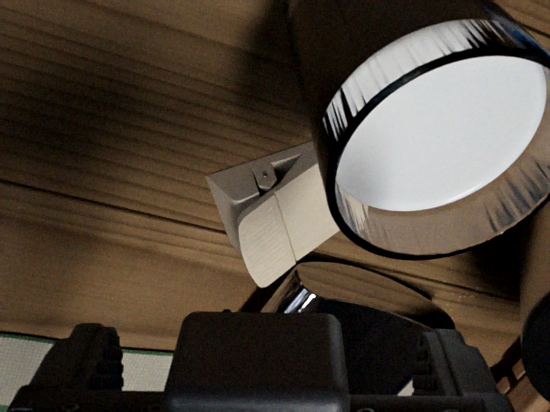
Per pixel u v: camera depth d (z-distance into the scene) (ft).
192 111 1.255
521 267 1.445
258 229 1.295
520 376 1.751
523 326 1.369
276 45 1.215
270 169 1.315
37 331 1.470
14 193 1.277
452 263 1.594
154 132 1.264
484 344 1.775
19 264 1.366
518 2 1.257
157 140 1.274
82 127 1.231
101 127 1.238
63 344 0.802
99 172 1.288
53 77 1.171
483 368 0.768
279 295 1.440
